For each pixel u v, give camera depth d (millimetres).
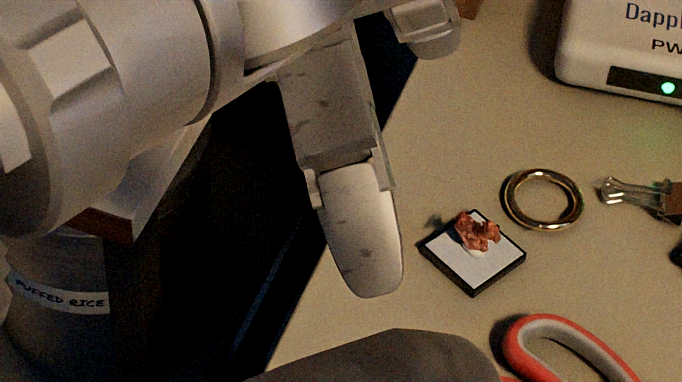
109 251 690
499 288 623
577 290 625
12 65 311
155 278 715
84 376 950
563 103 696
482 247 621
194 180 866
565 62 686
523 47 719
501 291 622
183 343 967
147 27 336
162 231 868
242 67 362
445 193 656
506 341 592
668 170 673
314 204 477
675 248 643
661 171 672
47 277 878
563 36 687
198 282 943
